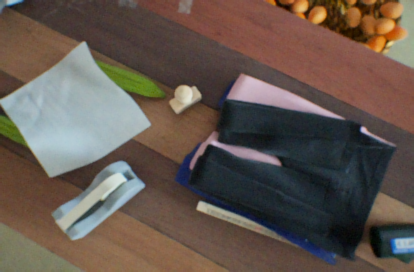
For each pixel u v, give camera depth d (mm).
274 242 670
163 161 705
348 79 724
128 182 643
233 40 748
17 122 697
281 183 660
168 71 739
